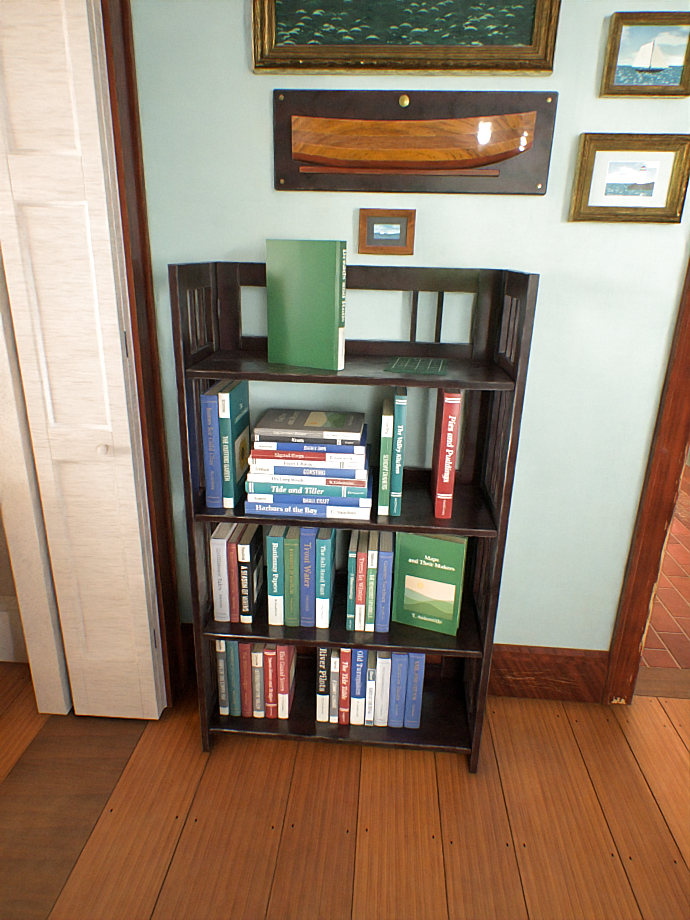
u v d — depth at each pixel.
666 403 1.458
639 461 1.539
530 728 1.672
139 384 1.403
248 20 1.283
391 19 1.251
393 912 1.200
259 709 1.579
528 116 1.284
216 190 1.401
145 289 1.390
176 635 1.718
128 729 1.635
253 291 1.471
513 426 1.217
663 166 1.301
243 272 1.419
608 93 1.256
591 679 1.746
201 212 1.419
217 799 1.435
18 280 1.277
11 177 1.210
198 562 1.393
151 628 1.571
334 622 1.504
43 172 1.203
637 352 1.450
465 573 1.637
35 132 1.190
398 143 1.279
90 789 1.453
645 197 1.324
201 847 1.320
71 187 1.209
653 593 1.640
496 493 1.378
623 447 1.530
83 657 1.602
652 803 1.453
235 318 1.454
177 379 1.238
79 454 1.404
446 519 1.348
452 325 1.462
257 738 1.615
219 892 1.229
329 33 1.268
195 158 1.381
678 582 2.440
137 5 1.290
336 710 1.563
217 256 1.450
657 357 1.450
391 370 1.268
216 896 1.221
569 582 1.668
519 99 1.276
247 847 1.322
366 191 1.361
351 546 1.422
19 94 1.169
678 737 1.654
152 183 1.406
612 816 1.416
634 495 1.570
